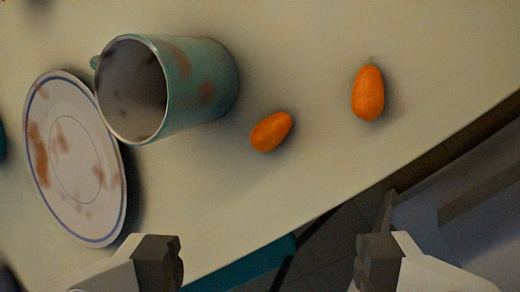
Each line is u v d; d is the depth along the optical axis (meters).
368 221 1.050
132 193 0.402
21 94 0.490
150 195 0.387
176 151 0.351
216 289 0.790
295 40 0.265
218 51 0.278
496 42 0.195
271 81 0.284
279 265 0.685
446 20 0.208
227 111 0.307
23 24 0.449
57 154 0.457
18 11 0.450
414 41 0.223
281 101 0.284
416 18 0.218
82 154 0.424
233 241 0.345
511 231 0.626
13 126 0.529
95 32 0.371
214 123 0.321
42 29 0.424
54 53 0.420
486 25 0.195
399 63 0.232
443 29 0.211
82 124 0.409
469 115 0.216
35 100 0.442
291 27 0.264
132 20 0.339
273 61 0.278
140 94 0.294
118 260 0.085
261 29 0.276
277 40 0.272
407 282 0.079
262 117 0.296
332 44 0.252
